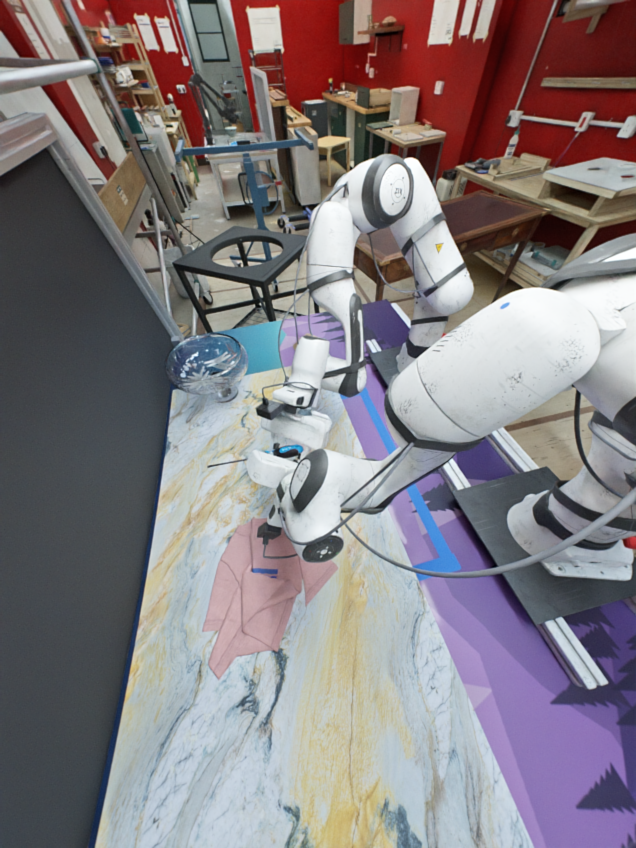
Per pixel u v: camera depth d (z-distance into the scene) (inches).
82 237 33.30
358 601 25.43
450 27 138.94
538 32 104.42
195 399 42.39
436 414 10.05
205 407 41.26
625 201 74.93
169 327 49.58
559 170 83.66
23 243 24.94
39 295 24.72
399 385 11.41
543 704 21.68
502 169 108.16
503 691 22.04
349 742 20.73
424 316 34.23
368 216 21.89
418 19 158.16
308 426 26.65
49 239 28.04
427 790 19.54
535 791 19.58
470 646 23.51
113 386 30.53
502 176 100.35
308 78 254.15
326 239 22.37
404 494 31.48
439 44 146.64
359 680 22.45
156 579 27.46
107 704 21.85
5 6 88.63
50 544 19.89
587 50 92.58
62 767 18.44
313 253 23.21
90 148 109.48
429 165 167.18
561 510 21.77
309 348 25.17
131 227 67.96
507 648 23.42
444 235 26.68
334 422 38.36
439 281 27.97
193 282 120.00
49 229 28.50
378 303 57.50
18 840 16.17
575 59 95.50
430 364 10.14
